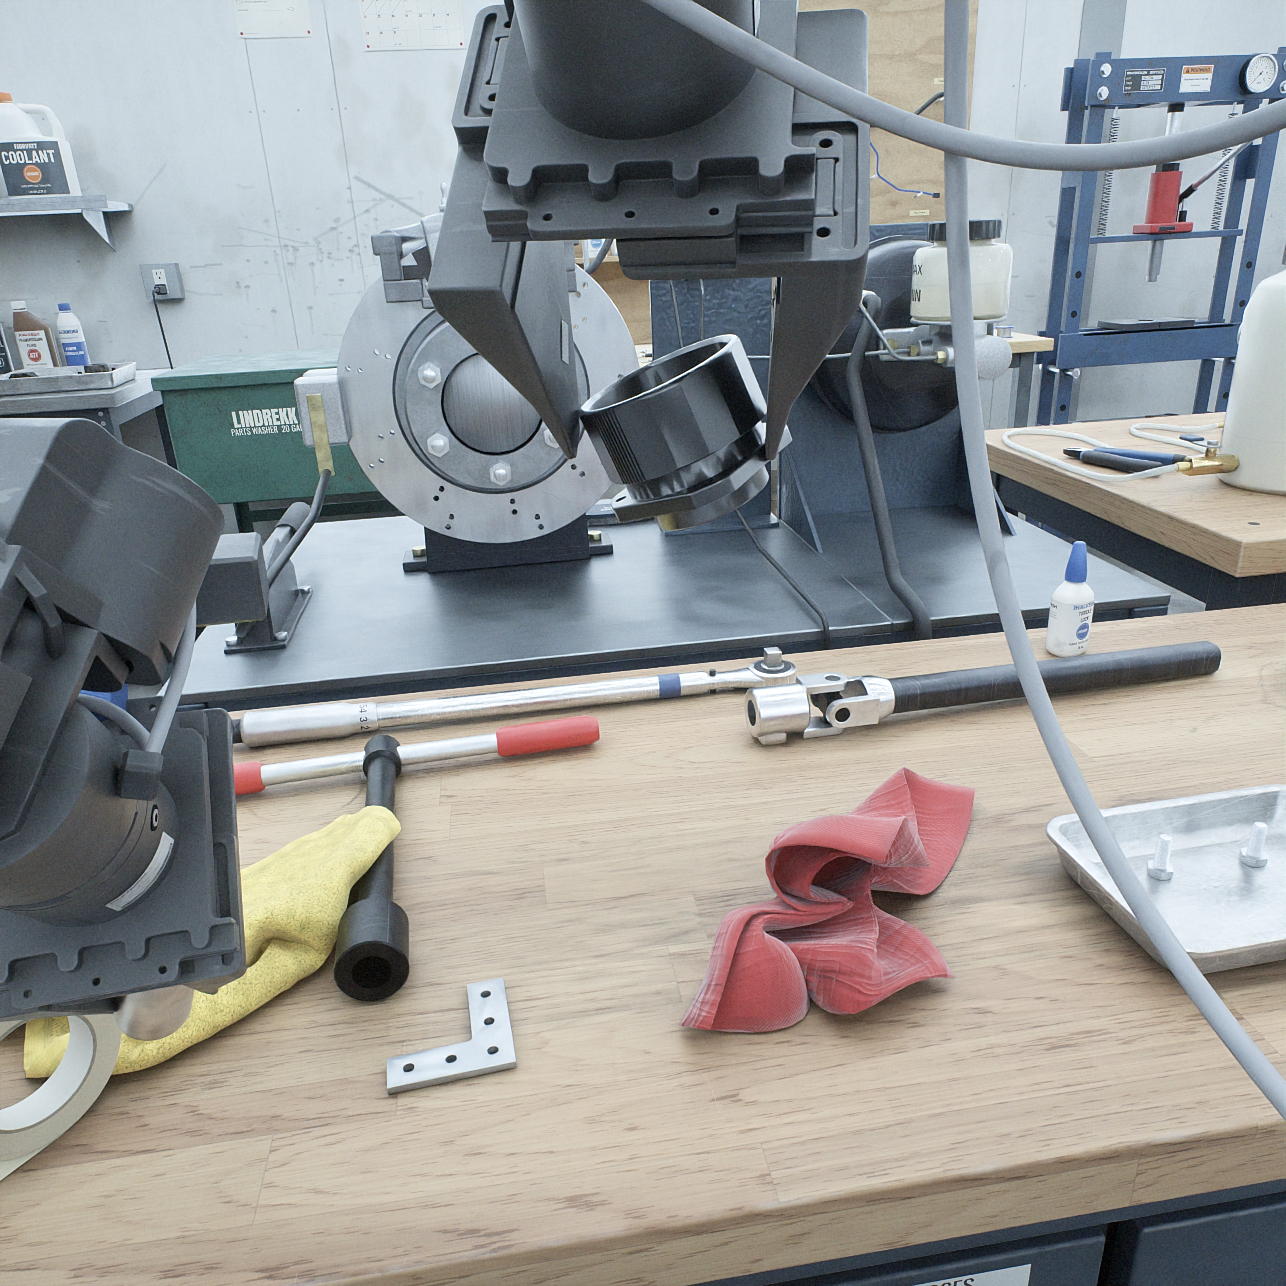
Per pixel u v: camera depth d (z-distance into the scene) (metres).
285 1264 0.386
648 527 1.347
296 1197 0.413
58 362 3.095
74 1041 0.461
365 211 3.132
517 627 1.018
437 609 1.080
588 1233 0.393
